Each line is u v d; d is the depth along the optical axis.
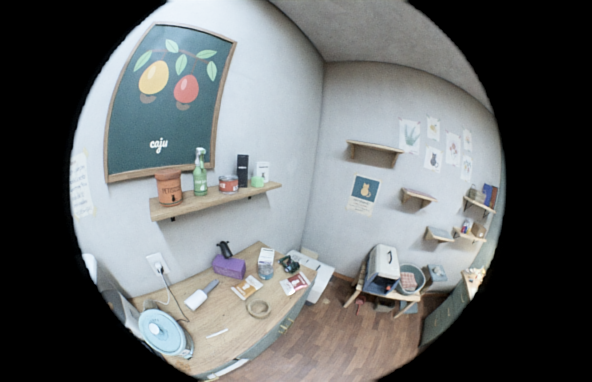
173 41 0.142
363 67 0.866
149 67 0.137
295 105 0.855
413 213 0.851
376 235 1.078
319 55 0.953
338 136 1.180
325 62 1.062
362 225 1.156
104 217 0.115
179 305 0.260
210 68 0.329
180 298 0.297
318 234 1.445
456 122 0.420
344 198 1.235
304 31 0.600
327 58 0.956
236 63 0.414
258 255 0.718
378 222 1.062
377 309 0.735
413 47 0.290
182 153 0.367
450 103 0.405
